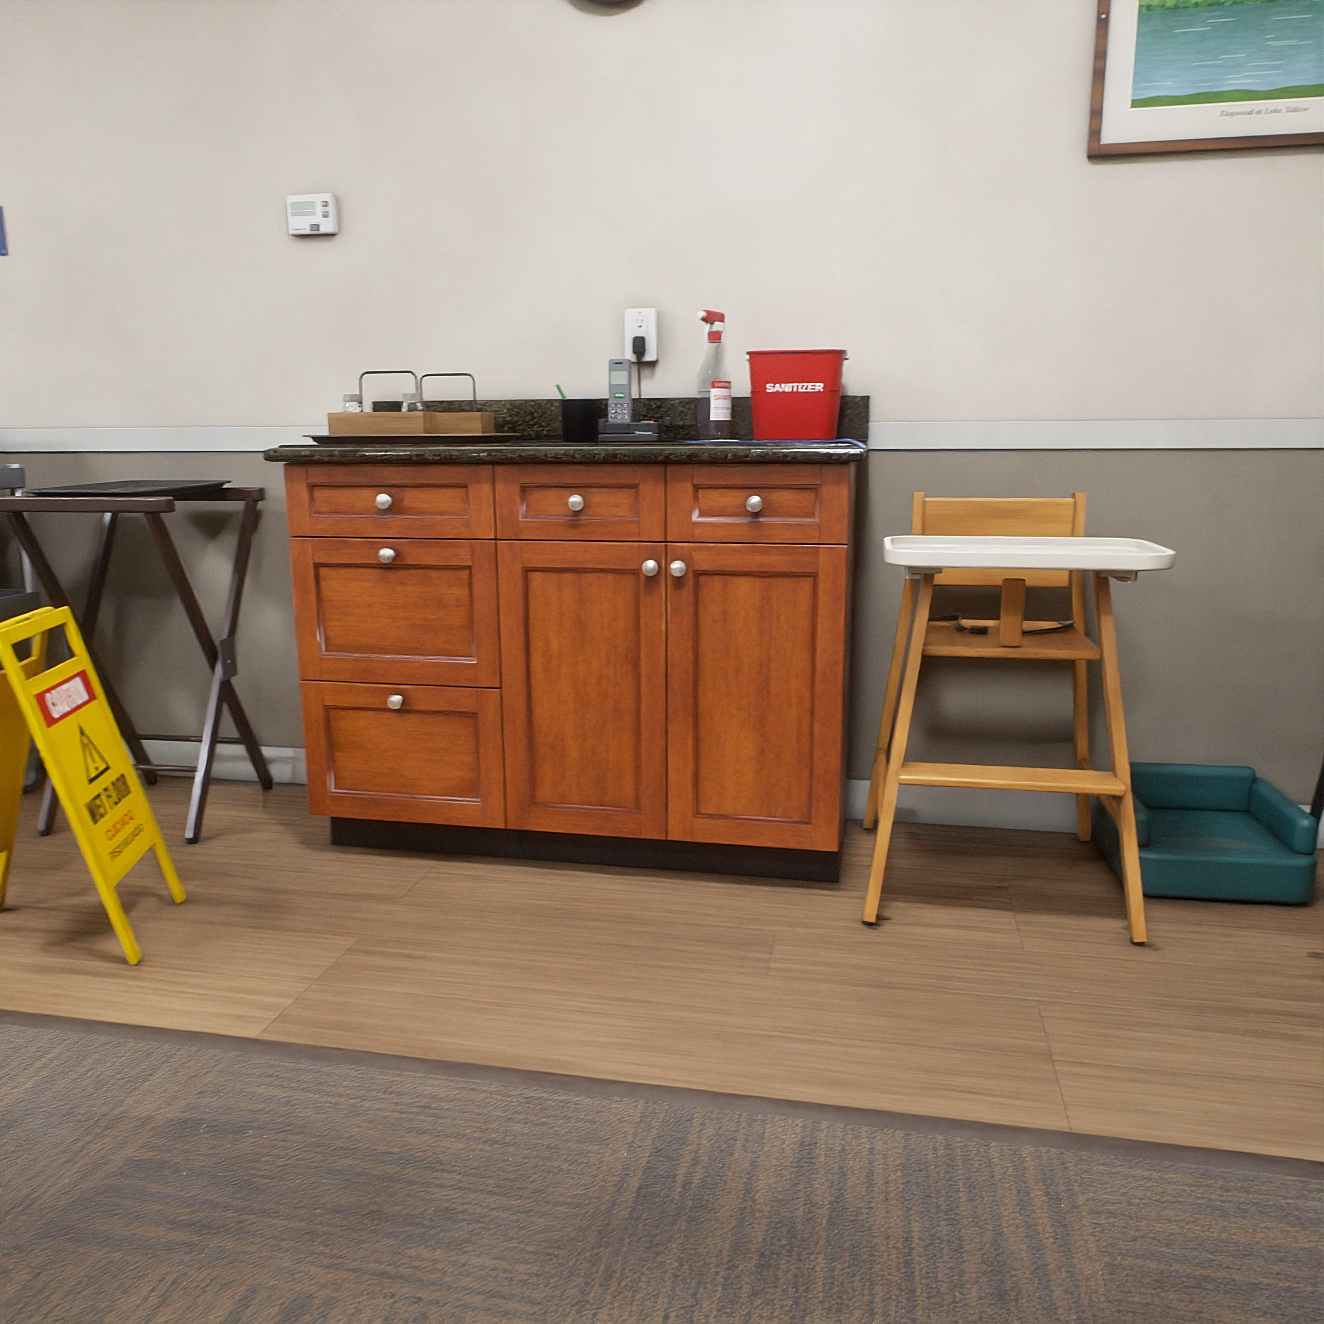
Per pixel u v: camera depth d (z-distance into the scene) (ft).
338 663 7.690
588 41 8.058
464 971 6.370
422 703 7.621
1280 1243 4.205
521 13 8.112
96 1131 4.924
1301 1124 4.923
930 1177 4.588
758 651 7.088
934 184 7.785
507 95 8.252
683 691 7.220
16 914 7.165
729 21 7.838
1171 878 7.215
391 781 7.823
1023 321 7.851
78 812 6.287
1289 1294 3.956
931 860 7.978
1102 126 7.464
